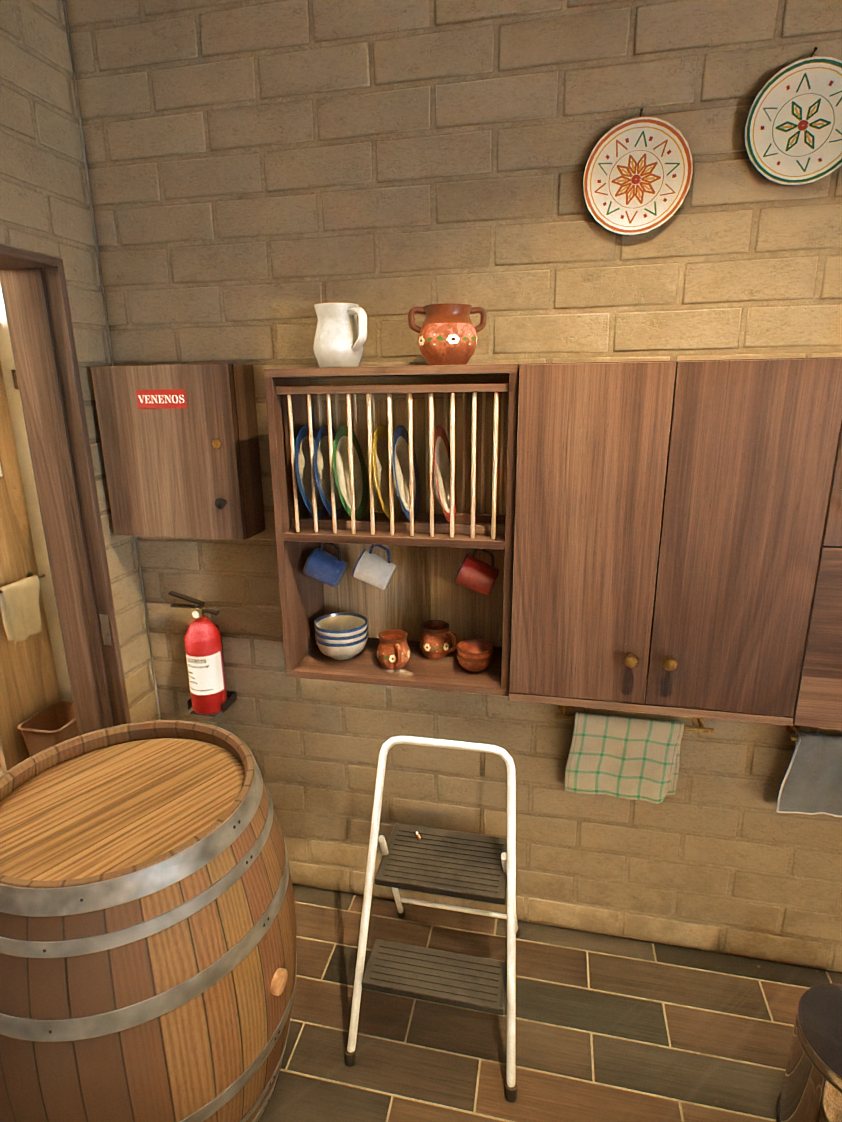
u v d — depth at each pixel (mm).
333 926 2113
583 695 1543
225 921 1294
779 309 1502
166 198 1740
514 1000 1608
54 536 1905
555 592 1490
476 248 1607
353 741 2076
